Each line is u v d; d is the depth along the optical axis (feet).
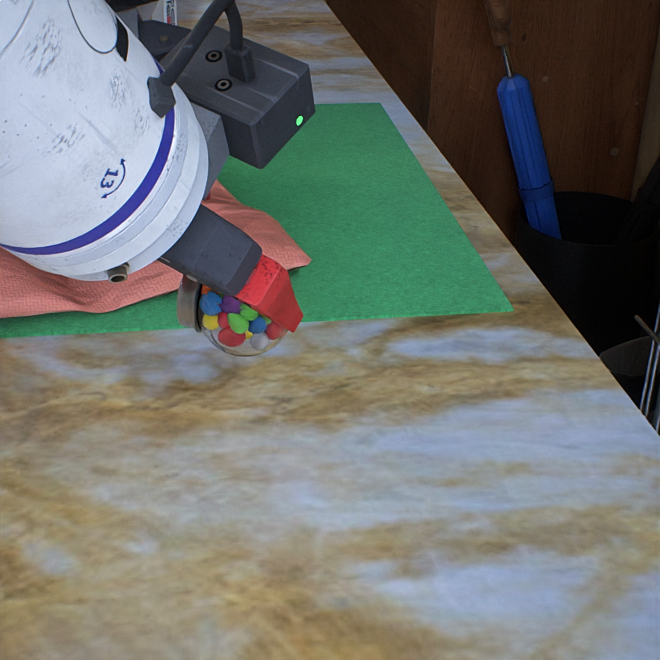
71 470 1.918
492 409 2.124
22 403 2.097
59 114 1.241
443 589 1.684
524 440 2.036
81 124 1.278
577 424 2.087
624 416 2.116
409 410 2.113
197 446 1.991
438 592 1.678
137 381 2.176
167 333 2.345
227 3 1.485
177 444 1.994
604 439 2.046
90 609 1.626
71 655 1.546
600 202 5.931
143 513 1.822
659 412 2.903
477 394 2.169
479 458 1.983
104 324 2.357
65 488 1.874
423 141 3.441
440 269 2.635
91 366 2.220
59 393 2.130
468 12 5.478
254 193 3.015
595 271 5.400
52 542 1.753
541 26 5.585
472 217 2.932
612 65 5.759
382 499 1.872
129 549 1.743
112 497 1.856
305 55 4.258
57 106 1.233
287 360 2.262
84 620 1.606
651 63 5.796
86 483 1.887
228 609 1.634
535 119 5.282
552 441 2.036
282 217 2.878
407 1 5.969
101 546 1.748
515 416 2.105
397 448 2.003
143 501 1.849
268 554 1.742
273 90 1.723
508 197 6.004
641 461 1.989
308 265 2.634
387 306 2.464
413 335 2.368
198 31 1.433
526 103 5.220
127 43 1.359
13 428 2.024
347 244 2.744
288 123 1.773
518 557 1.753
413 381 2.205
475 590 1.684
